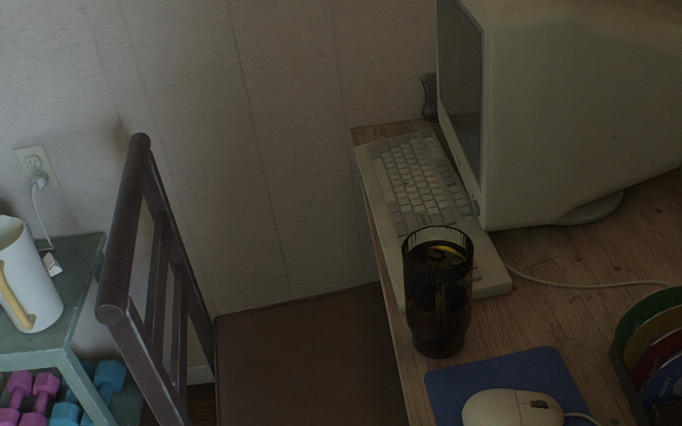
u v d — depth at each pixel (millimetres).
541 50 649
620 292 765
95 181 1256
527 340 722
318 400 1029
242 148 1246
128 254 719
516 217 790
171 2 1049
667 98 744
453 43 841
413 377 698
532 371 678
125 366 1513
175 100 1166
